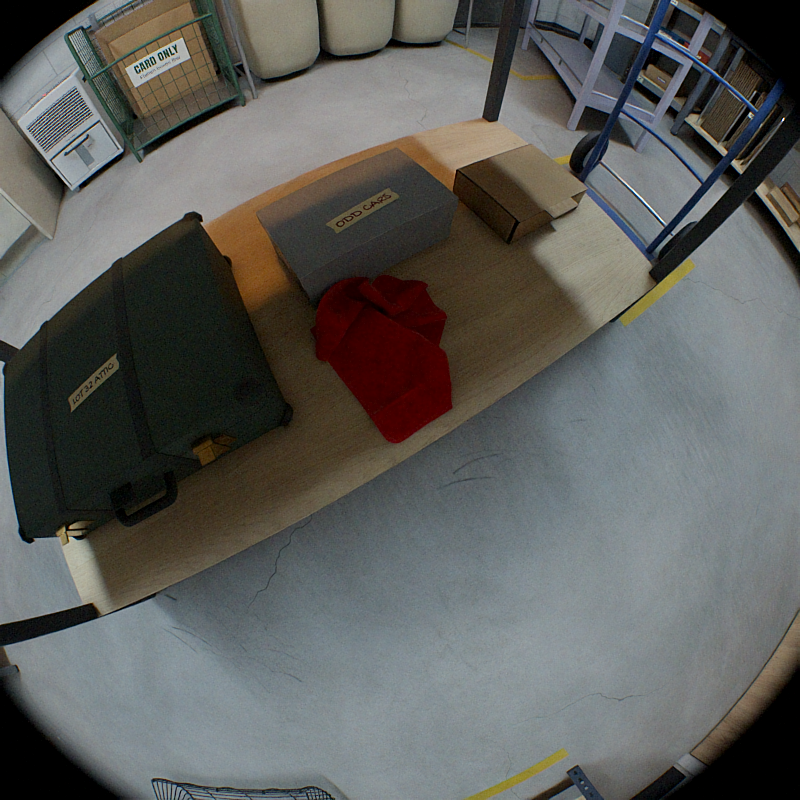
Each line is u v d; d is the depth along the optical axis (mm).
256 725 514
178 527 464
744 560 585
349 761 486
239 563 646
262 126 1082
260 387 376
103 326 395
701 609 560
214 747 474
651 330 800
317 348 539
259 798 413
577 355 777
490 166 584
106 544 447
